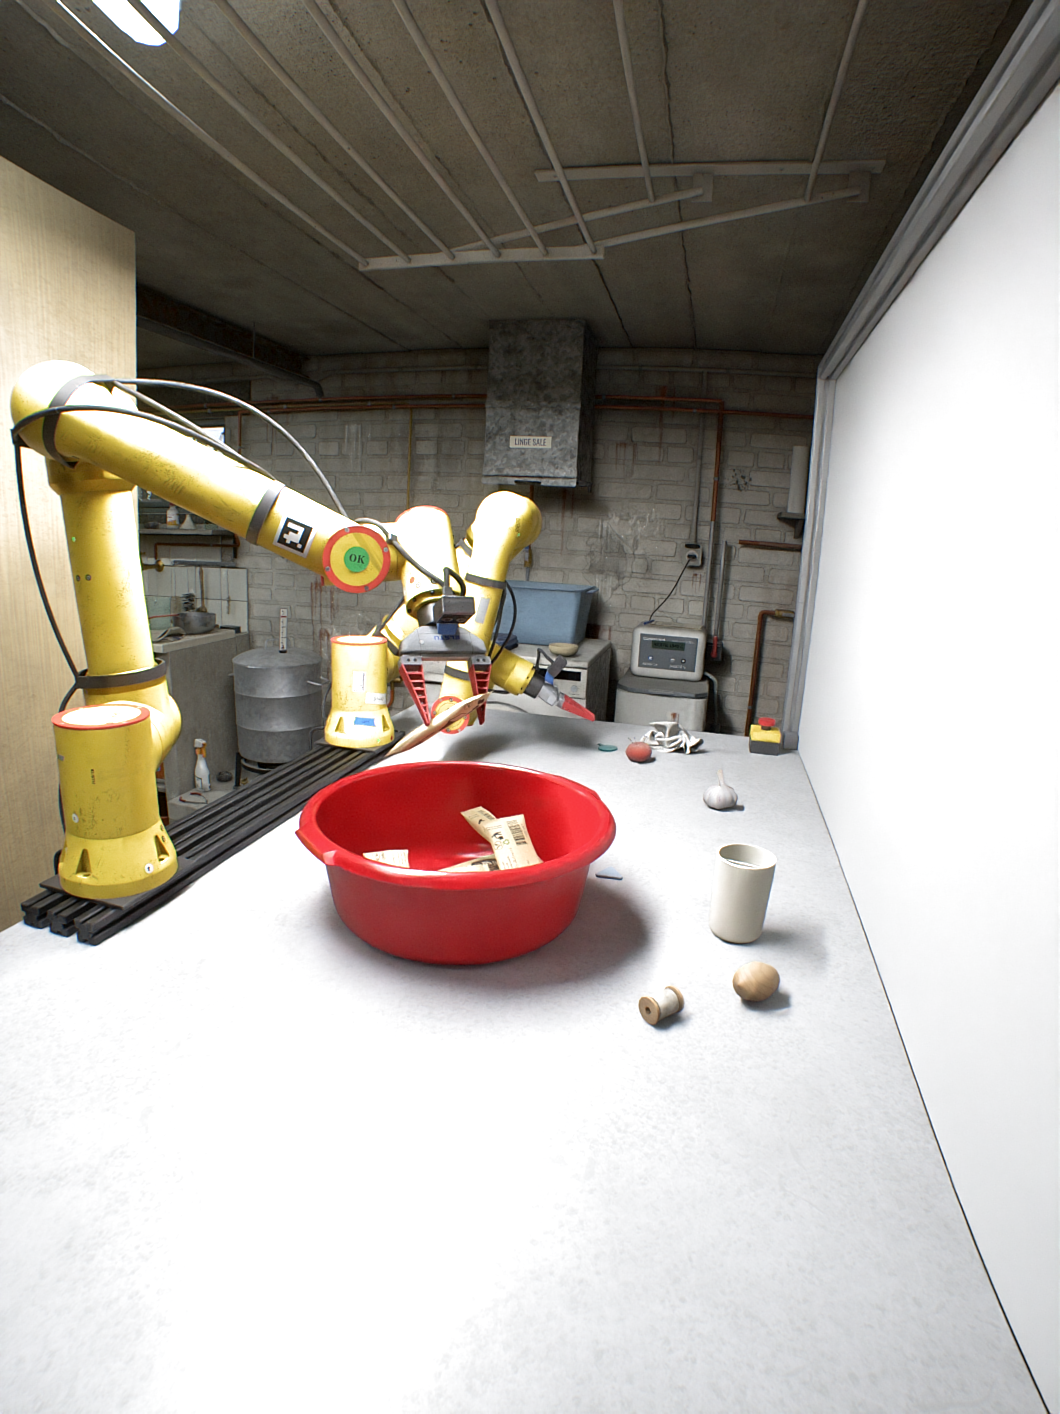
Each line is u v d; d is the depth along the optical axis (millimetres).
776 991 776
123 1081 575
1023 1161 422
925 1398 376
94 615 881
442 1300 417
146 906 848
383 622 1532
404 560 951
